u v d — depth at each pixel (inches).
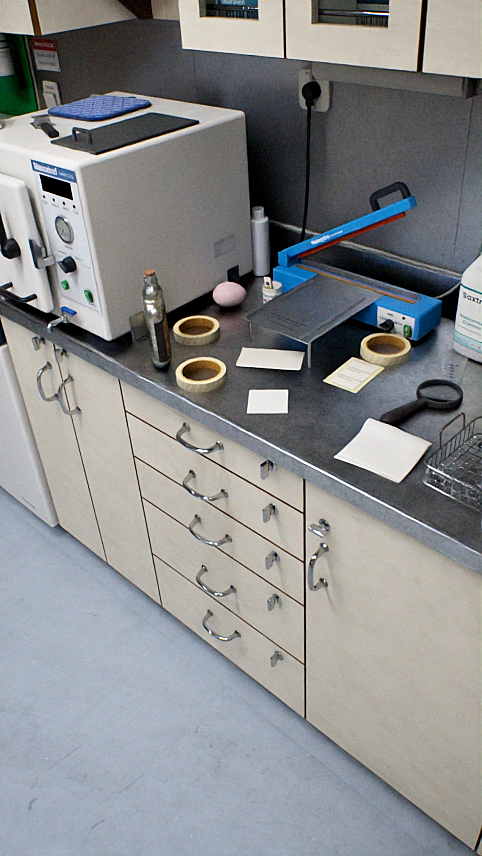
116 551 80.22
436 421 49.70
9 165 57.22
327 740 68.22
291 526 52.76
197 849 60.83
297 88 62.00
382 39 41.29
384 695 54.81
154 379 56.18
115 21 69.18
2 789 65.99
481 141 52.83
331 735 64.40
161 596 77.16
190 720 70.73
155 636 79.20
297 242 69.49
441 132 54.70
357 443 47.84
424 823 61.50
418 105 54.96
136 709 72.03
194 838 61.59
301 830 61.64
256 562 58.99
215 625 70.79
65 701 73.19
